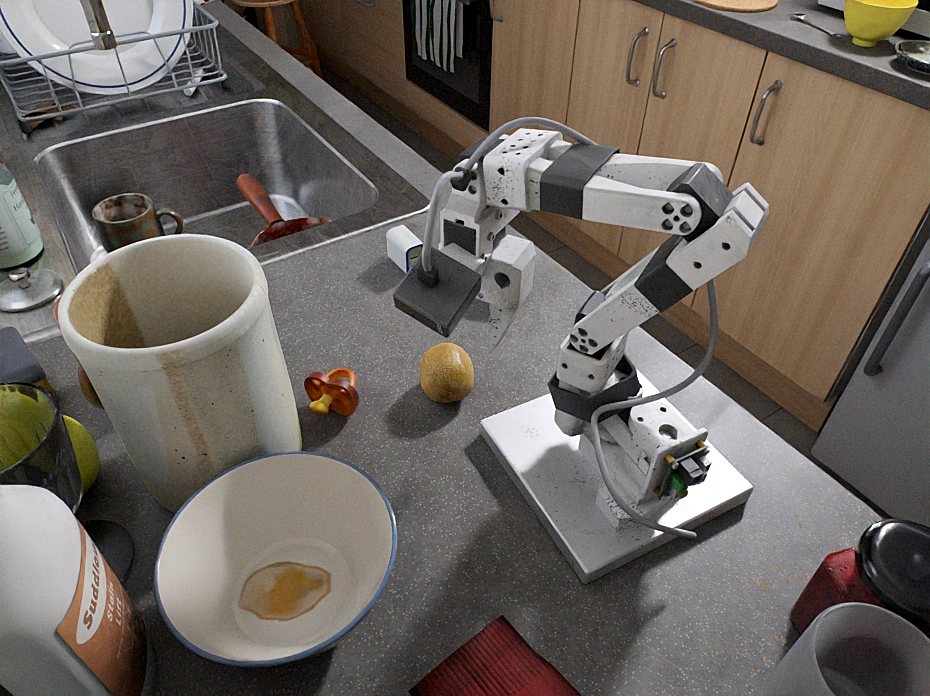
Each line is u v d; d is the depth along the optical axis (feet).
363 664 1.433
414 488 1.766
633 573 1.595
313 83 3.743
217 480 1.517
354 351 2.149
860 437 4.936
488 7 7.099
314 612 1.489
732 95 5.040
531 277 1.625
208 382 1.398
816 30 4.516
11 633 0.983
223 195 3.739
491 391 2.026
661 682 1.412
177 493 1.606
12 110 3.484
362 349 2.156
